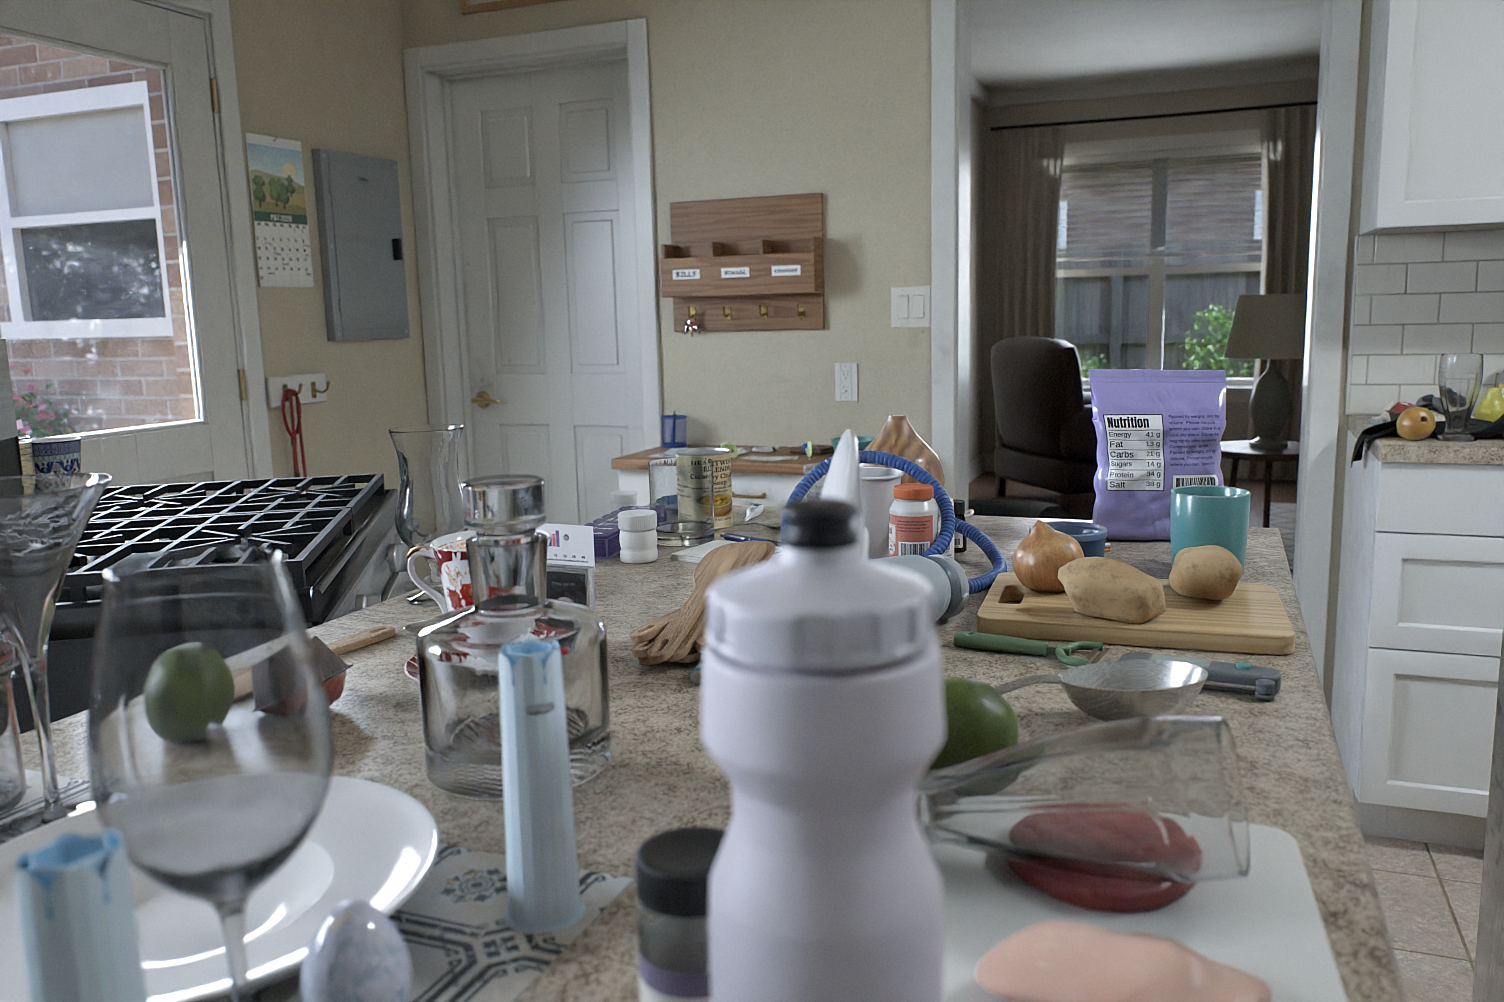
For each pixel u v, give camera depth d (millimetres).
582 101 3792
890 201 3336
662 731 865
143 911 601
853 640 315
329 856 626
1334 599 3064
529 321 3993
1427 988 2044
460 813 731
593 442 3975
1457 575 2398
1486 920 1245
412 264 3944
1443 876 2433
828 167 3388
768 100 3423
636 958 562
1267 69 7317
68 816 657
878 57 3283
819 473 1407
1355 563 2728
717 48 3456
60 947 359
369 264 3687
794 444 3566
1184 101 7568
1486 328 2831
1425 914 2286
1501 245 2793
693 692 951
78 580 1251
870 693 315
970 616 1159
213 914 596
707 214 3536
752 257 3419
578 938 582
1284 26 6211
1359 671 2587
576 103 3801
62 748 862
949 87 3208
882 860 333
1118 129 7744
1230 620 1056
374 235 3704
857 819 329
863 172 3351
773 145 3439
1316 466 3015
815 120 3380
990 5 5610
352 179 3601
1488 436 2413
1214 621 1055
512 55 3701
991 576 1265
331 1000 475
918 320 3356
